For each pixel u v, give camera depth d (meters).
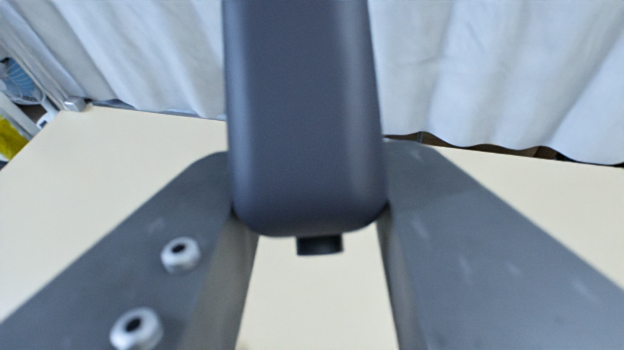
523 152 0.691
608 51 0.457
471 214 0.067
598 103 0.504
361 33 0.070
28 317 0.056
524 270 0.055
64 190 0.664
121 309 0.055
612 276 0.462
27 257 0.581
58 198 0.653
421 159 0.085
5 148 1.022
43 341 0.052
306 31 0.068
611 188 0.541
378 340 0.446
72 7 0.611
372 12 0.486
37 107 1.450
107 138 0.743
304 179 0.066
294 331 0.463
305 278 0.506
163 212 0.076
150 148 0.709
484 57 0.486
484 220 0.066
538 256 0.057
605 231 0.501
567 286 0.052
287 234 0.073
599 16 0.415
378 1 0.469
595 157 0.563
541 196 0.546
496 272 0.055
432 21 0.480
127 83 0.730
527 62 0.485
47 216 0.630
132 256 0.065
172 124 0.748
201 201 0.078
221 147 0.689
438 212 0.068
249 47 0.069
